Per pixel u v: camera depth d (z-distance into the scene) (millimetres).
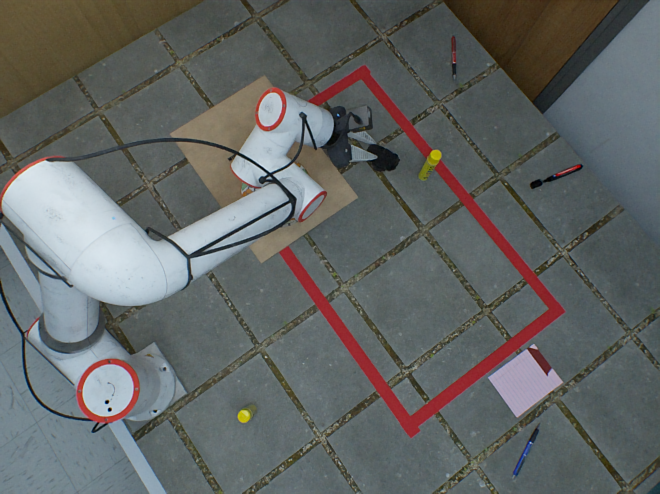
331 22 1408
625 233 1291
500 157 1330
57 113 1326
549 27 1491
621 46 1344
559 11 1427
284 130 934
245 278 1240
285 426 1165
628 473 1161
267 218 861
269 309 1225
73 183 677
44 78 1550
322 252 1260
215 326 1213
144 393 990
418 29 1410
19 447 1925
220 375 1187
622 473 1161
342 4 1422
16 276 2071
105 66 1360
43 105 1330
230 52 1379
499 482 1150
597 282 1261
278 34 1396
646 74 1331
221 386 1182
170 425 1160
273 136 944
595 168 1698
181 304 1222
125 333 1203
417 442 1165
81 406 948
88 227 650
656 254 1281
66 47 1482
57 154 1301
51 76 1556
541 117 1359
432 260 1263
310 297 1234
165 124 1327
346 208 1287
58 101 1334
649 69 1315
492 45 1744
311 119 958
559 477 1156
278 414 1171
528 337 1225
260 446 1154
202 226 767
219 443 1154
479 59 1394
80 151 1304
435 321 1228
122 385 959
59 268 667
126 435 1155
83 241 644
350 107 1351
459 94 1368
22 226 670
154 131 1322
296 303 1230
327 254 1259
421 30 1410
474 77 1381
